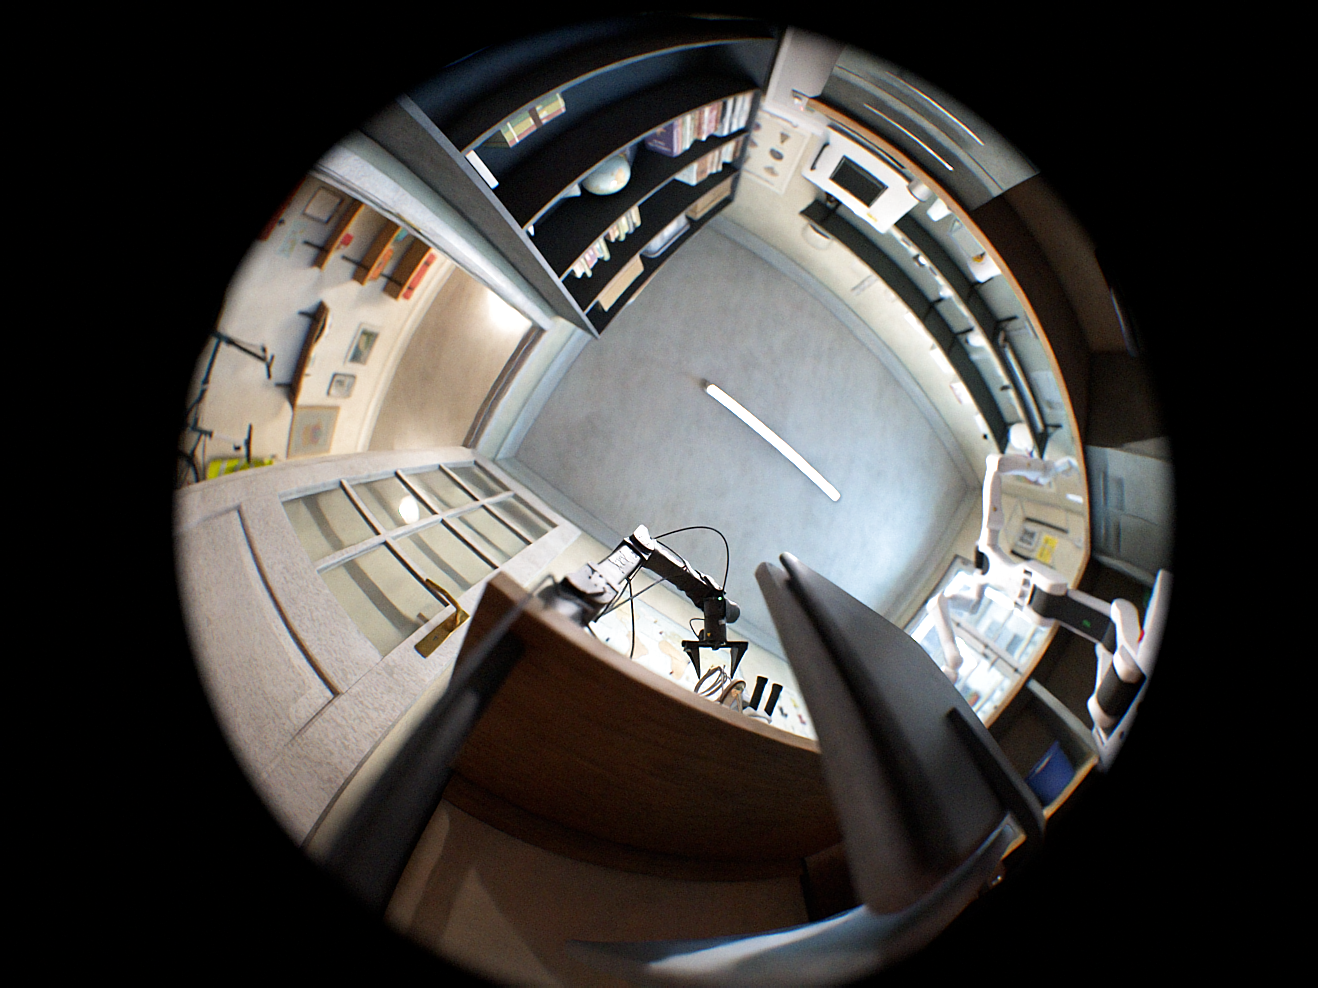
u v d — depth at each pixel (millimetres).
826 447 1890
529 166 409
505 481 1466
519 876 226
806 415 1843
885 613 2201
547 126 301
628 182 682
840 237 923
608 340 1738
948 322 982
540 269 714
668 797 314
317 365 896
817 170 475
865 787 99
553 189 450
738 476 1941
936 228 539
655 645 1335
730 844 387
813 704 179
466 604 686
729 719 277
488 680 183
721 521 2010
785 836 388
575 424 1865
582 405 1837
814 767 301
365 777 191
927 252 633
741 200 1171
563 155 406
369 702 282
